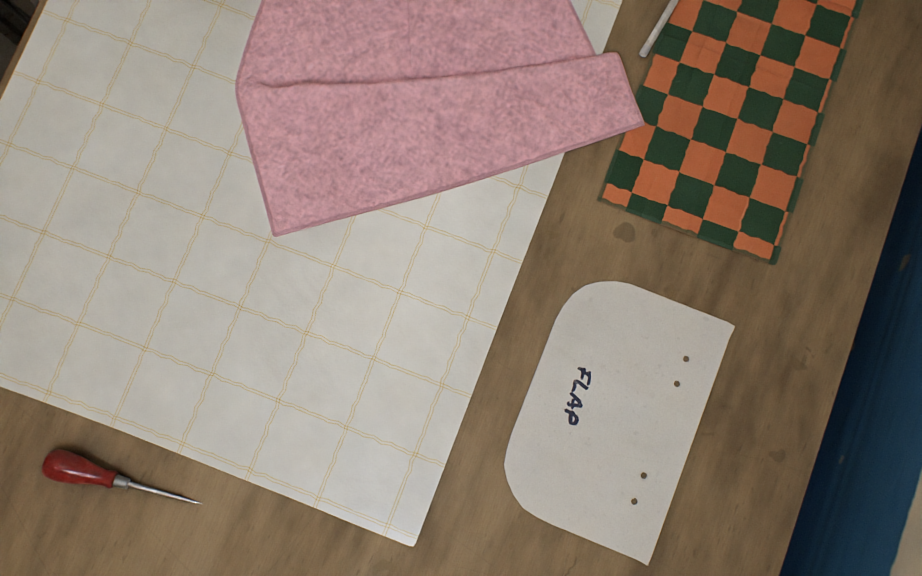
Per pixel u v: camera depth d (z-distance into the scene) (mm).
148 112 798
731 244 776
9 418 758
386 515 743
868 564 694
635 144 790
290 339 766
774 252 775
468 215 781
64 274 776
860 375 837
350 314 769
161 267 776
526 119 789
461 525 742
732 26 807
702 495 745
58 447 754
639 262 775
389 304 770
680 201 782
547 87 786
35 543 742
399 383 760
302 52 803
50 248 779
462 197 784
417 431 753
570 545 739
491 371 761
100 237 781
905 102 796
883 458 734
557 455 749
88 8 813
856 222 779
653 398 756
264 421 755
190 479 749
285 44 804
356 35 805
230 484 748
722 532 740
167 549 741
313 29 806
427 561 738
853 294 770
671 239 778
